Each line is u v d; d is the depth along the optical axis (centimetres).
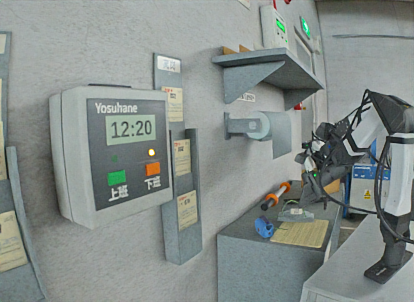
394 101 47.7
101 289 51.8
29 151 38.5
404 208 48.1
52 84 41.1
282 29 134.3
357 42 314.1
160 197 50.0
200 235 74.7
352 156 67.1
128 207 43.3
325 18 333.7
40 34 37.1
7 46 31.6
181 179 69.2
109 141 39.1
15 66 34.2
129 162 42.9
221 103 91.9
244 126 91.7
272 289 83.1
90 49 47.0
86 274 48.6
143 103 44.8
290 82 127.8
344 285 48.7
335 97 351.7
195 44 77.0
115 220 41.0
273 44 79.6
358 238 70.4
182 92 72.1
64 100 36.9
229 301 94.3
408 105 48.5
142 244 62.9
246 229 95.2
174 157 63.6
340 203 59.6
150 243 65.3
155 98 47.4
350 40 319.8
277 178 151.2
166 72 66.0
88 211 36.9
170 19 66.4
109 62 51.5
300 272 76.6
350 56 325.6
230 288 93.1
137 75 58.7
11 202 33.6
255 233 91.0
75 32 43.3
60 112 38.0
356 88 330.3
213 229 91.7
